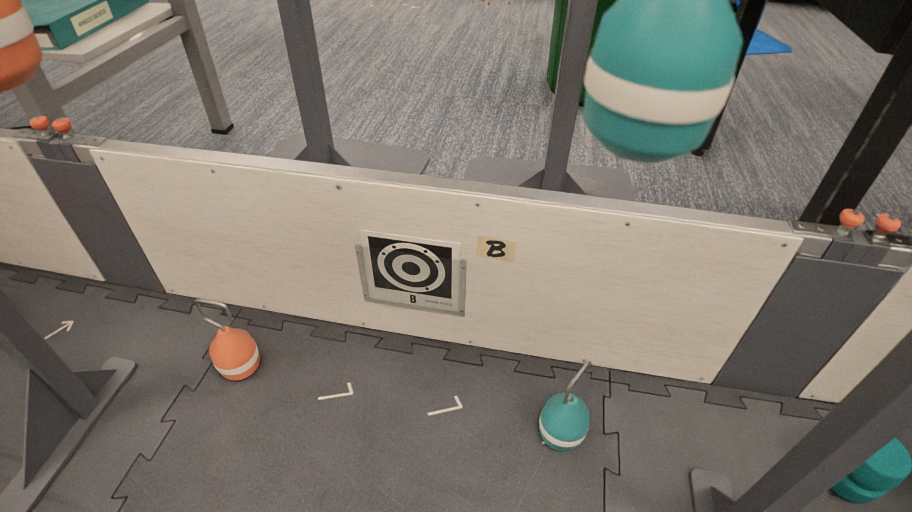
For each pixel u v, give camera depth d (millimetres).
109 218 755
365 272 719
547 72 1487
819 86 1553
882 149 555
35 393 599
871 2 641
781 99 1473
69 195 737
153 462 637
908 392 314
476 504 606
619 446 663
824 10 2183
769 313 620
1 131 700
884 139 547
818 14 2132
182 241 756
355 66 1603
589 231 590
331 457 648
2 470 621
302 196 643
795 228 542
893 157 1240
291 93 1457
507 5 2096
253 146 1236
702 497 604
